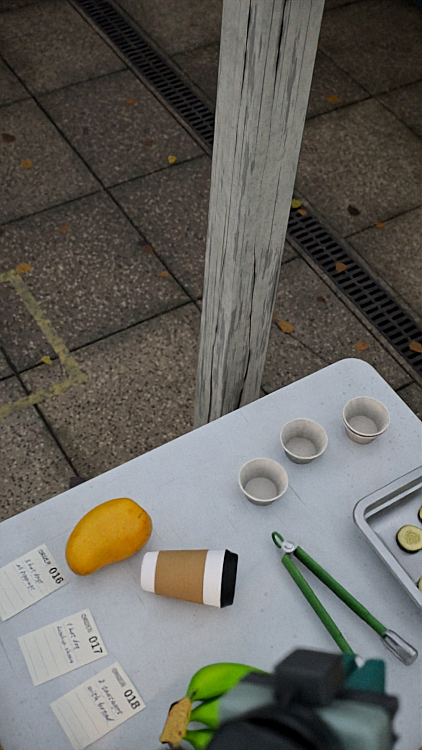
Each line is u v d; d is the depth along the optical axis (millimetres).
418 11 3249
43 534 1058
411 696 969
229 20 1130
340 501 1113
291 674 488
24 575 1023
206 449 1147
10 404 2063
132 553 1019
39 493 1926
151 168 2611
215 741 441
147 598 1017
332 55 3036
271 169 1274
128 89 2841
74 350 2181
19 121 2705
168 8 3149
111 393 2102
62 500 1087
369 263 2432
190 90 2862
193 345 2209
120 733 925
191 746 922
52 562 1035
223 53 1176
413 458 1160
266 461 1108
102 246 2401
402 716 955
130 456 1999
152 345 2200
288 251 2436
